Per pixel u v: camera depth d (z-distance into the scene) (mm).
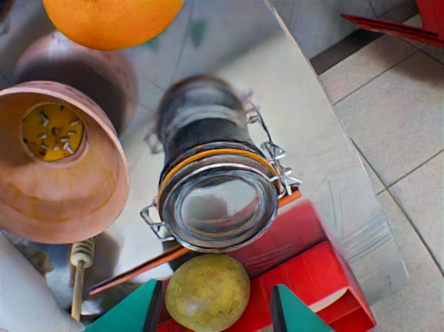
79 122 228
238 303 284
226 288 277
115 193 222
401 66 770
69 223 233
